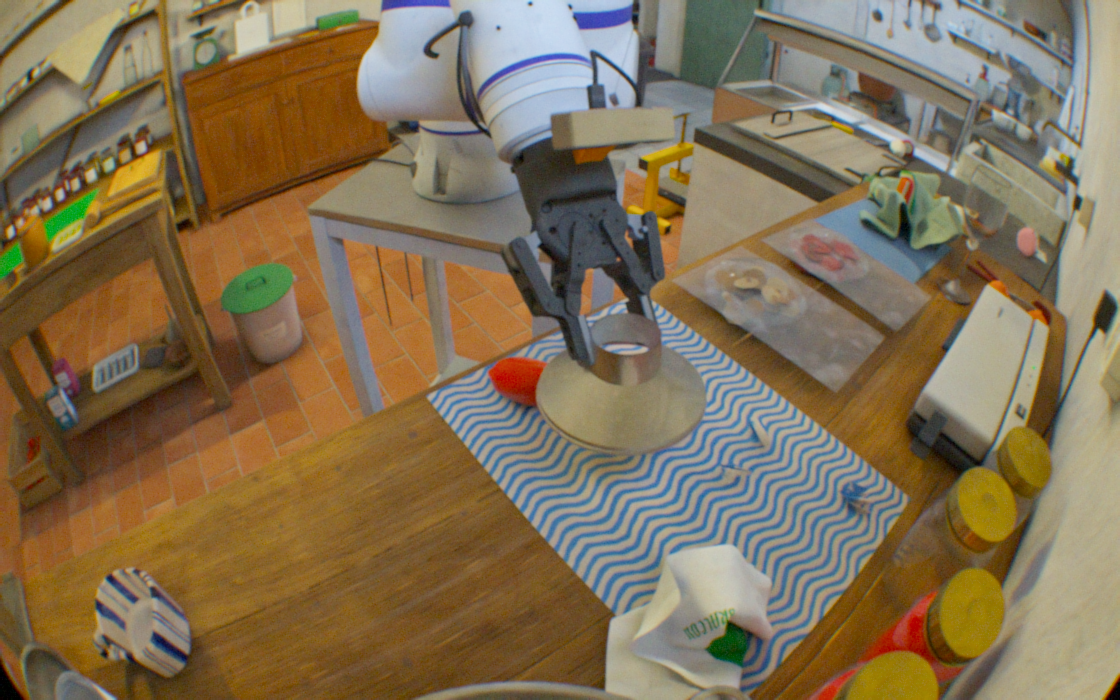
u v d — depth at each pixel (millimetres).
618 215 440
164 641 264
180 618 307
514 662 349
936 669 229
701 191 1636
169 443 1459
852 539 423
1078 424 387
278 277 1743
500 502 462
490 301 2098
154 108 2257
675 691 310
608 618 380
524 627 372
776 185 1401
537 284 398
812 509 452
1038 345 543
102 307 2013
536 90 385
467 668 342
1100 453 267
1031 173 1582
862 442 513
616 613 382
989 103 2987
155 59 2080
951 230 788
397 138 3295
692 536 437
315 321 1979
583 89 397
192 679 279
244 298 1648
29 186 1731
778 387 576
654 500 465
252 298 1649
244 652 317
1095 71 773
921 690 199
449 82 516
